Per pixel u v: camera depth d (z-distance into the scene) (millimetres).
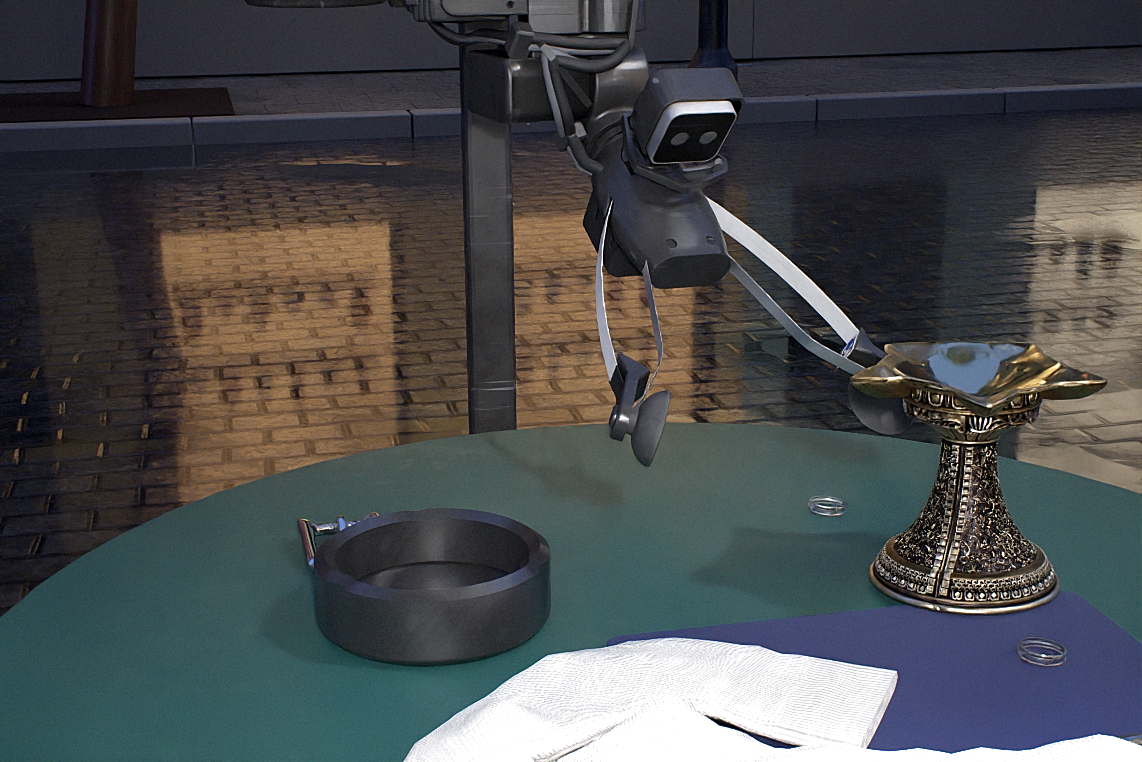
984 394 735
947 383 742
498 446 937
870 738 609
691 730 575
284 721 632
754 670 644
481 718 576
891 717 627
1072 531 810
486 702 620
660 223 940
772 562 775
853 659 673
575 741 576
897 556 739
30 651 692
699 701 609
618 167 966
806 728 603
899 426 907
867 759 580
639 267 940
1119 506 842
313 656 684
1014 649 681
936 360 754
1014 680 655
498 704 579
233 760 604
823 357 922
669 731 571
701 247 938
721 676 632
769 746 588
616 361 866
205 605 734
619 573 764
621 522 825
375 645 672
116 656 686
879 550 788
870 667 649
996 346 758
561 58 960
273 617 721
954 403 703
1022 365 742
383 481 884
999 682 654
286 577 763
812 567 769
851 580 755
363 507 847
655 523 823
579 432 960
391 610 665
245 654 687
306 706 643
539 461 913
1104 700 639
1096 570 764
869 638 692
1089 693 645
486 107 999
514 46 962
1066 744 583
